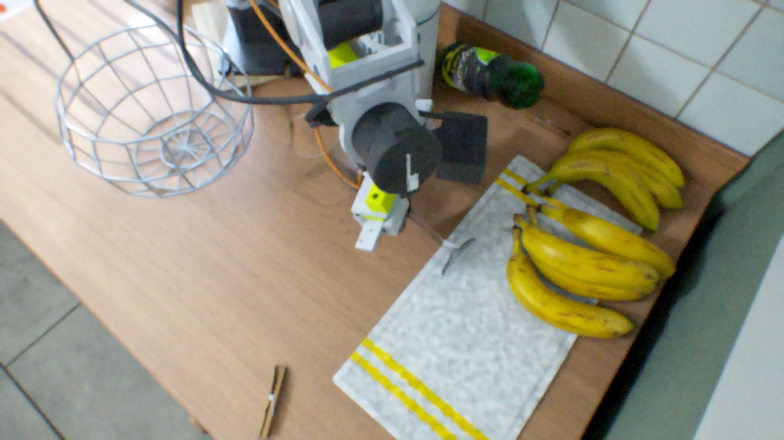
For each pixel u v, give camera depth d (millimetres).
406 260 587
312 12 336
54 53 758
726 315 440
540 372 519
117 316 549
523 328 542
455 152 454
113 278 572
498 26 686
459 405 501
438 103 714
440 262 582
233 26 762
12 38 773
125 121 691
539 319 534
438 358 525
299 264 583
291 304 558
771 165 580
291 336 539
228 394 508
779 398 293
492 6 669
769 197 535
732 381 357
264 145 672
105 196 628
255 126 689
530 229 543
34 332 1448
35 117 692
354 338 539
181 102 710
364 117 377
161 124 689
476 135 466
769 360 330
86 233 601
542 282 542
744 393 332
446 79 684
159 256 587
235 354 529
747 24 485
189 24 794
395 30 370
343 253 591
